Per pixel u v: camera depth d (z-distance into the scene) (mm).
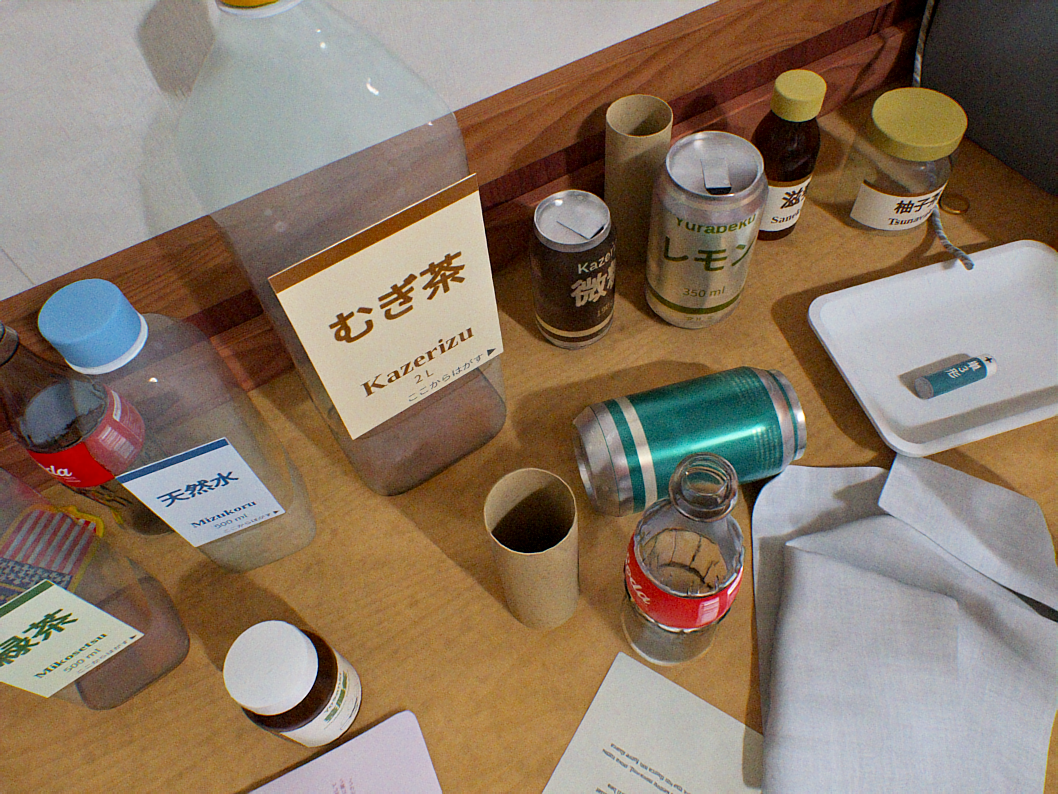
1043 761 370
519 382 508
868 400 458
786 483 451
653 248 478
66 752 400
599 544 444
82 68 342
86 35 334
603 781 377
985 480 451
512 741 390
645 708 394
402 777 378
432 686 407
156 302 430
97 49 340
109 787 390
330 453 488
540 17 447
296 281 295
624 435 410
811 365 502
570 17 458
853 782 362
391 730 391
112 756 397
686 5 498
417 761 383
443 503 464
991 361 475
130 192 395
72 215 388
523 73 470
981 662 391
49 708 412
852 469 452
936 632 389
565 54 476
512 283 555
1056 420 469
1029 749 373
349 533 457
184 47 358
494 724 395
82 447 376
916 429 469
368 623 427
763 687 395
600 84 484
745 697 394
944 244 533
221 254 430
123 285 412
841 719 373
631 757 382
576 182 536
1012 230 554
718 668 403
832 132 622
